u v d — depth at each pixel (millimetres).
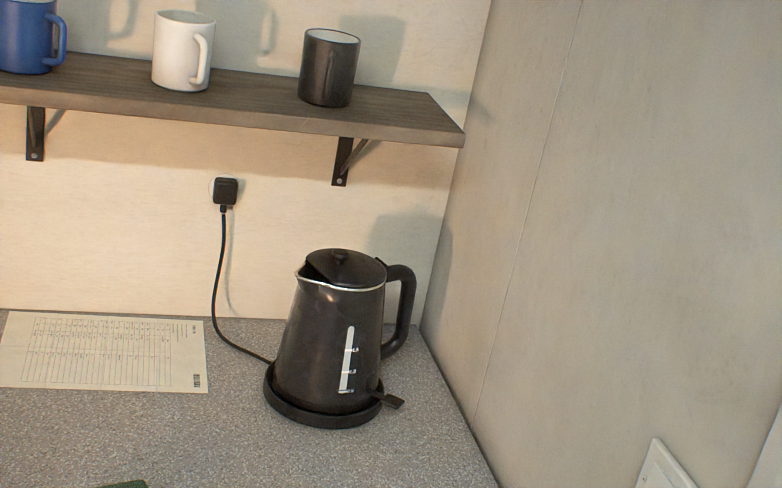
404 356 1581
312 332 1322
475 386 1426
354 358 1335
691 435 908
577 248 1149
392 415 1417
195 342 1499
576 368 1133
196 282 1552
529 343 1260
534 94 1292
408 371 1540
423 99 1460
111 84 1238
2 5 1164
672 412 940
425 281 1659
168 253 1517
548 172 1236
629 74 1057
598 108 1120
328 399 1347
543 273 1233
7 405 1271
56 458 1193
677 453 928
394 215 1586
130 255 1503
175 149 1445
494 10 1447
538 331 1237
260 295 1591
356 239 1589
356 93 1420
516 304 1307
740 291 851
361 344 1335
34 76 1209
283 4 1389
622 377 1033
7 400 1281
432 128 1327
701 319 904
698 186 921
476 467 1339
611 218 1076
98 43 1349
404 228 1602
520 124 1330
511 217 1340
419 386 1505
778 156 814
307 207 1541
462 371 1484
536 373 1235
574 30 1189
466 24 1470
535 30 1301
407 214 1592
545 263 1229
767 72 834
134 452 1232
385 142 1524
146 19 1351
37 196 1425
